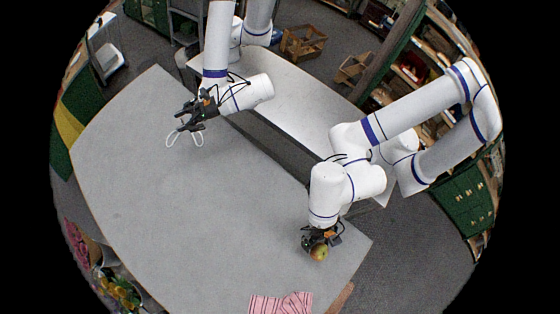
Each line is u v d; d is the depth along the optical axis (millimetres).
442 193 1740
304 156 1585
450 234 1792
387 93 1720
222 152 889
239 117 1628
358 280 1482
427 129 1636
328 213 598
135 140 834
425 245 1693
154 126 880
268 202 837
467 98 413
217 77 748
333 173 563
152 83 977
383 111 587
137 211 715
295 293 689
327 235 639
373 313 1345
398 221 1762
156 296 584
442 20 935
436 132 1667
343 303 1326
